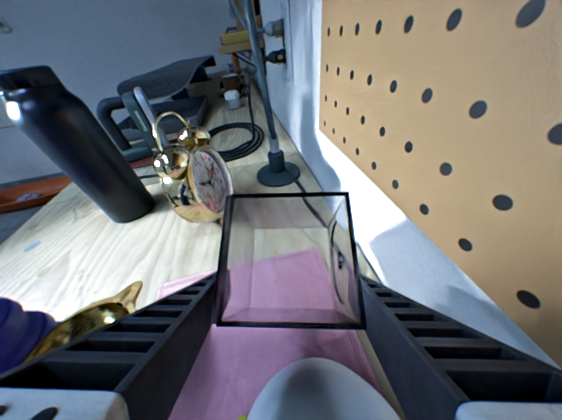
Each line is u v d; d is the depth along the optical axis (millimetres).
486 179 74
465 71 73
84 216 369
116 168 294
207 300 97
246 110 784
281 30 356
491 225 76
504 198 70
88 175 274
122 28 1726
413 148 105
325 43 176
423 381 56
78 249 304
